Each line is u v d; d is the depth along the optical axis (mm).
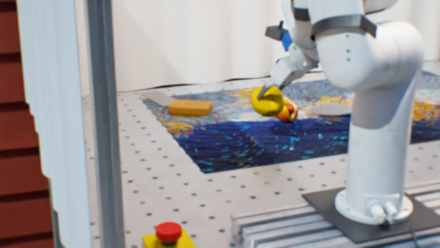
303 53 1371
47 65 963
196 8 1897
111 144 781
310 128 1579
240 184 1269
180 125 1603
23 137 1978
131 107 1748
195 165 1361
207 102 1698
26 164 2014
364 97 994
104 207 803
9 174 2005
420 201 1108
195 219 1129
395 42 924
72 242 879
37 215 2076
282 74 1399
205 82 1975
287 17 1303
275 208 1080
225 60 1994
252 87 1931
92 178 1298
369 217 1014
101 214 805
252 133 1546
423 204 1080
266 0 1971
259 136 1526
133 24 1852
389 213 993
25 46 1639
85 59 1830
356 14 876
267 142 1488
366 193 1017
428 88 1916
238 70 2032
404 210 1037
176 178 1297
